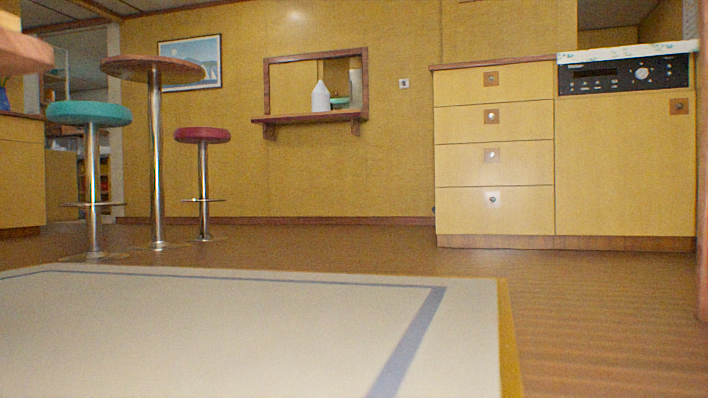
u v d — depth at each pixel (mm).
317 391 632
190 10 4385
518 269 1604
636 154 1955
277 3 4125
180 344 841
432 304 1104
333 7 3975
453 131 2171
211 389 644
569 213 2034
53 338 889
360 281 1405
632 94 1972
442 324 939
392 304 1112
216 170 4338
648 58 1948
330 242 2578
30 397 628
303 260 1906
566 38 3415
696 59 1887
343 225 3889
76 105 1928
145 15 4526
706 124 906
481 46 3589
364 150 3920
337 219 3996
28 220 3303
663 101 1923
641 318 979
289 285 1363
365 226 3734
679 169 1911
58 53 5791
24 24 4804
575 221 2028
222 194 4325
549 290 1264
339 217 3990
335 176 4000
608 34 5197
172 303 1161
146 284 1415
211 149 4349
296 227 3753
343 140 3972
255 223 4225
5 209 3149
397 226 3675
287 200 4135
